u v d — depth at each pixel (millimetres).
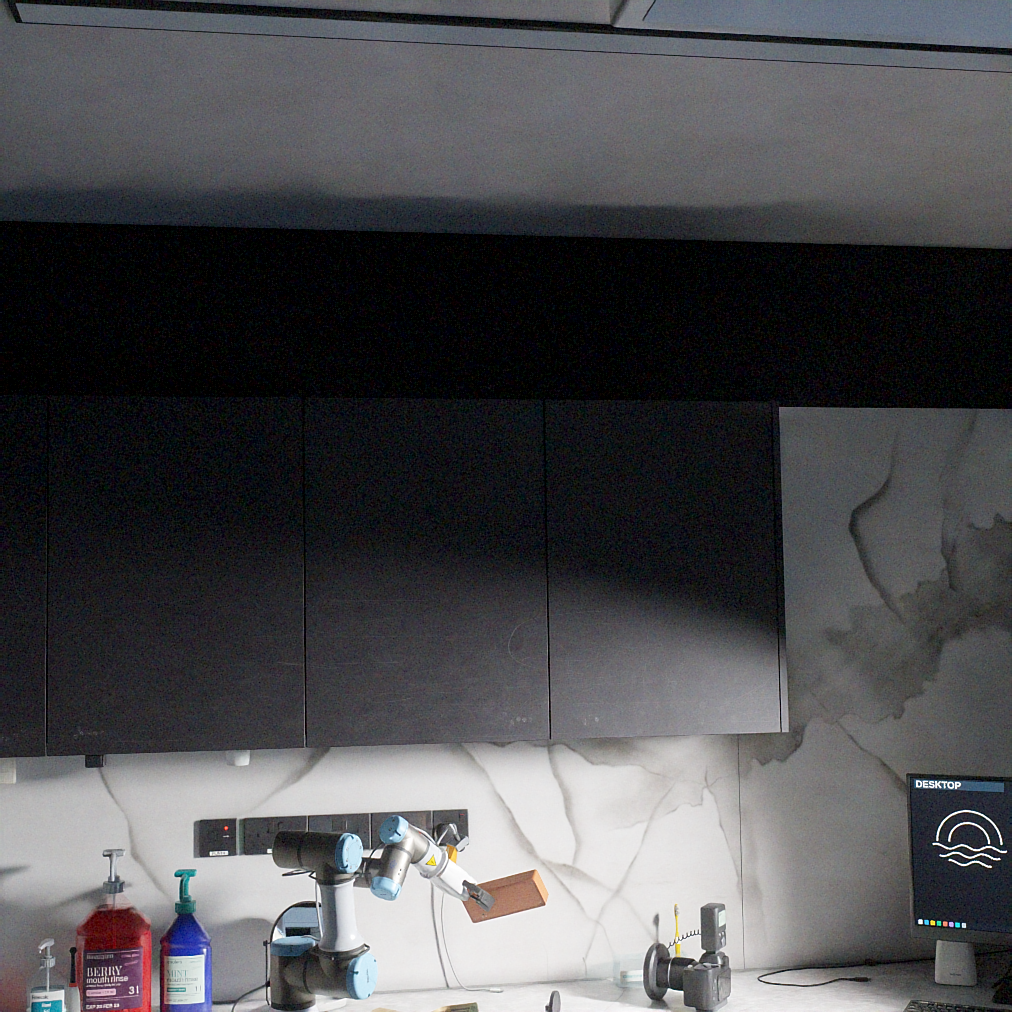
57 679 2973
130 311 3404
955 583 3698
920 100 2663
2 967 3245
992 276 3786
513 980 3436
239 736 3027
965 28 1553
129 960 3131
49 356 3366
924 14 1514
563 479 3184
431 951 3408
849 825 3604
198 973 3198
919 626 3673
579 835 3487
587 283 3599
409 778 3428
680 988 3235
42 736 2961
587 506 3189
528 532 3162
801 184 3184
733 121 2761
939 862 3331
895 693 3649
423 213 3367
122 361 3393
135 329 3403
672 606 3206
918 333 3740
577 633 3165
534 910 3456
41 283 3374
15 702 2956
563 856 3477
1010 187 3234
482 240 3561
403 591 3107
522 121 2741
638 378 3603
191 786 3342
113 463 3023
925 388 3732
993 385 3765
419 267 3529
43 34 2293
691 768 3546
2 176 3030
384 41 2316
